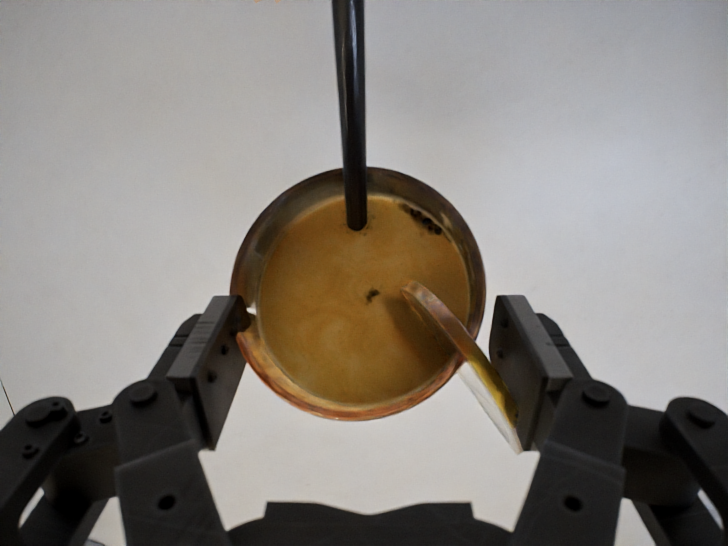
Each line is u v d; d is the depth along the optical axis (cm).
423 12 33.4
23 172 44.2
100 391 54.3
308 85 36.8
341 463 52.2
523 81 34.1
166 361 10.1
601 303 39.9
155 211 43.5
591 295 39.8
